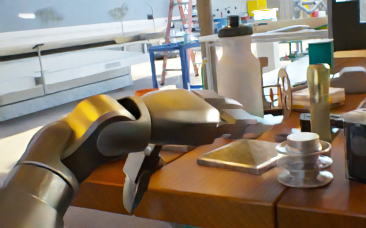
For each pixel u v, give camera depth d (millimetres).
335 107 925
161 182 598
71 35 6389
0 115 6406
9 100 6528
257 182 563
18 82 6029
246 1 20930
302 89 1066
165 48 5402
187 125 465
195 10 16643
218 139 777
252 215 514
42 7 5881
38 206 363
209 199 539
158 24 8194
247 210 515
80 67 7000
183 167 650
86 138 417
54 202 380
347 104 940
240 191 540
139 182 498
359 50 1943
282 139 717
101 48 7529
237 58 734
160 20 8222
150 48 5513
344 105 934
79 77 7710
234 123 503
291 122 841
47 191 378
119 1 7183
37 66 6350
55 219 369
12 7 5490
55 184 385
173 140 470
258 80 748
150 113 460
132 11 7493
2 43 5437
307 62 1716
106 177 640
